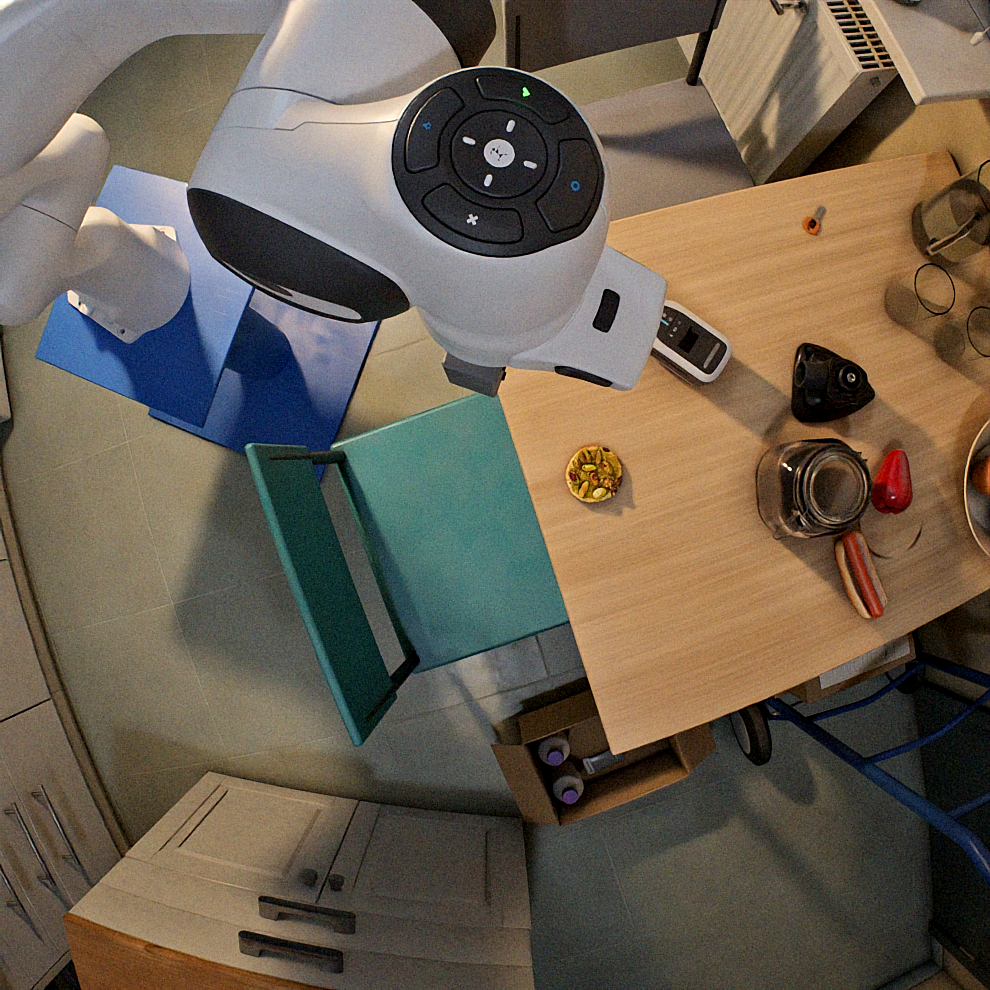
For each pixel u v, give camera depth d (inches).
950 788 57.95
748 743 58.50
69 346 40.83
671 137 49.91
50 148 25.30
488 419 48.21
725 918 62.76
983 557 36.86
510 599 47.39
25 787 47.52
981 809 51.76
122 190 41.63
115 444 65.37
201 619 64.34
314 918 40.01
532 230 9.38
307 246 10.77
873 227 38.14
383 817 60.64
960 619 53.36
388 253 10.35
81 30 11.69
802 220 38.06
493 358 14.85
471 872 51.54
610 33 41.27
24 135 12.48
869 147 48.41
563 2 37.01
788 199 38.13
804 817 63.76
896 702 64.78
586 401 37.10
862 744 64.41
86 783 60.14
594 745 64.00
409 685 64.31
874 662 51.14
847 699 64.76
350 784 63.44
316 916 40.02
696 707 36.04
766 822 63.70
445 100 9.15
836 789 64.02
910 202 38.34
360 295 11.31
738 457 37.03
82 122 27.14
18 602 57.82
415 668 46.94
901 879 63.14
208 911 38.95
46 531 64.57
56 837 48.26
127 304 37.17
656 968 62.18
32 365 65.77
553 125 9.39
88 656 63.73
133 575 64.49
